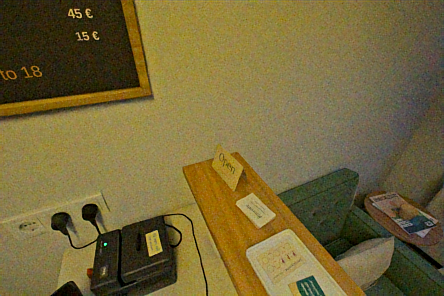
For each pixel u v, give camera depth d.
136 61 0.441
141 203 0.675
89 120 0.479
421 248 1.390
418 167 1.410
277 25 0.559
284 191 1.034
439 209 1.250
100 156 0.534
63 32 0.377
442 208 1.236
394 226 1.157
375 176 1.483
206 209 0.513
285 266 0.396
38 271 0.637
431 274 0.885
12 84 0.383
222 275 0.559
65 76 0.411
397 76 0.940
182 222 0.697
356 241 1.161
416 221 1.170
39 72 0.391
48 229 0.565
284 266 0.396
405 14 0.753
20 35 0.355
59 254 0.638
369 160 1.291
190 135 0.621
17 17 0.343
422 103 1.198
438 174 1.321
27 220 0.525
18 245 0.564
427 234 1.117
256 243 0.439
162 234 0.524
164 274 0.496
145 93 0.481
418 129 1.361
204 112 0.601
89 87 0.438
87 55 0.409
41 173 0.494
